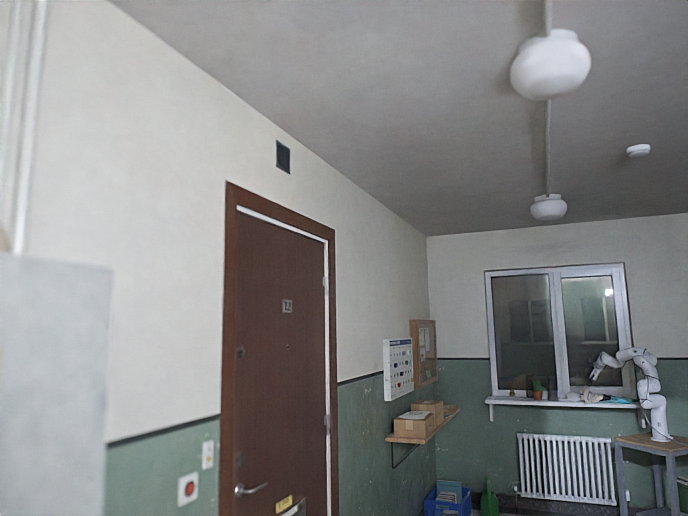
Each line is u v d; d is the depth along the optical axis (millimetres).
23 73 1093
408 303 4035
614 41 1571
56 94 1168
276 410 2028
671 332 3947
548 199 3375
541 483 4158
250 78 1768
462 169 2826
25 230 1037
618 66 1725
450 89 1877
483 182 3085
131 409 1306
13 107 1066
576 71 1492
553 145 2474
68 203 1177
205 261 1645
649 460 3881
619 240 4189
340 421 2577
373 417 3050
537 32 1519
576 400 3992
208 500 1563
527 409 4284
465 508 3928
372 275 3241
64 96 1188
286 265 2203
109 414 1240
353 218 2991
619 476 3427
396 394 3389
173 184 1528
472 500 4340
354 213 3014
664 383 3916
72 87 1211
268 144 2098
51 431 870
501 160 2685
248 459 1816
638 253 4119
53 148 1150
